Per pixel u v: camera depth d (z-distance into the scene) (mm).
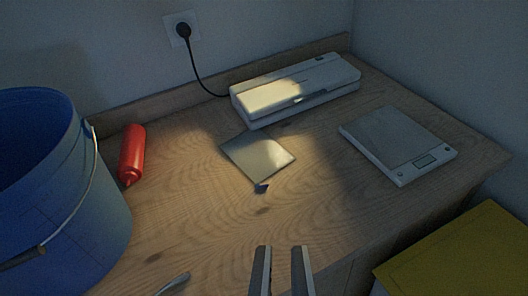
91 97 759
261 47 903
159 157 748
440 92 795
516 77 616
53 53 663
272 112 774
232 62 888
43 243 402
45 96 505
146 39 736
